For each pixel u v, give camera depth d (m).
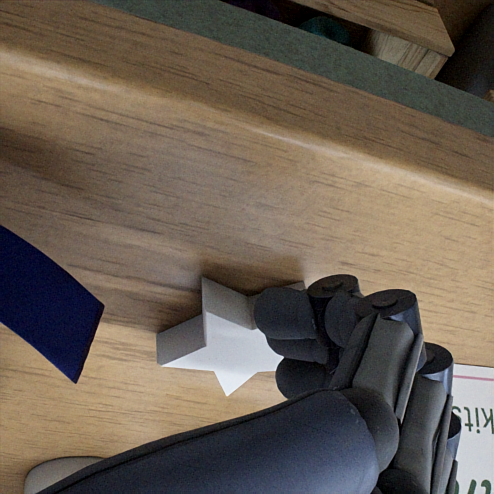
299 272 0.247
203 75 0.200
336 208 0.225
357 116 0.221
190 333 0.256
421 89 0.377
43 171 0.201
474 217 0.236
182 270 0.239
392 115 0.230
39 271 0.201
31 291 0.197
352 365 0.140
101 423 0.308
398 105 0.236
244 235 0.230
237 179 0.212
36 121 0.188
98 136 0.194
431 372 0.172
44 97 0.183
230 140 0.201
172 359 0.255
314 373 0.214
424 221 0.234
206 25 0.324
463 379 0.302
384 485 0.138
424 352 0.163
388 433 0.127
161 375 0.285
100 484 0.111
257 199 0.219
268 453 0.117
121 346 0.267
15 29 0.178
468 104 0.391
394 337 0.152
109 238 0.224
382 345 0.149
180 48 0.202
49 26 0.184
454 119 0.374
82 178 0.205
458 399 0.298
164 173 0.207
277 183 0.215
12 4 0.183
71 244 0.224
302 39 0.353
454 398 0.297
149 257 0.233
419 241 0.242
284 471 0.116
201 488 0.112
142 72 0.189
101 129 0.193
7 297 0.189
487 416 0.301
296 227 0.230
